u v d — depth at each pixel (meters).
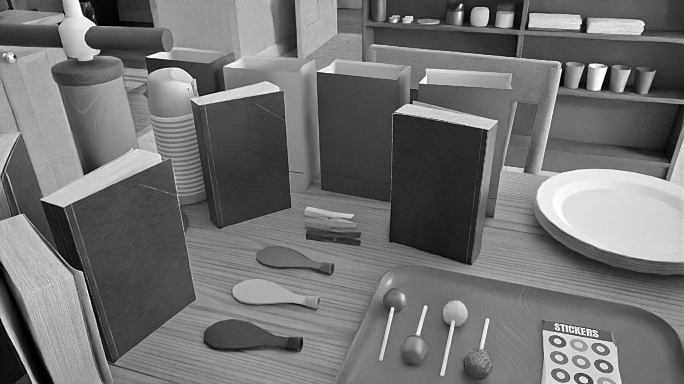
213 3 3.728
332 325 0.559
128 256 0.500
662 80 2.259
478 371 0.476
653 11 2.152
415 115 0.595
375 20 2.413
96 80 0.579
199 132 0.666
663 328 0.532
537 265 0.643
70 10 0.566
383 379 0.492
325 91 0.735
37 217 0.572
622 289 0.602
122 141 0.626
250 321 0.566
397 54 1.049
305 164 0.801
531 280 0.618
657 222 0.690
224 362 0.517
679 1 2.109
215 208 0.707
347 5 6.092
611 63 2.291
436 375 0.495
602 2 2.195
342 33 5.035
